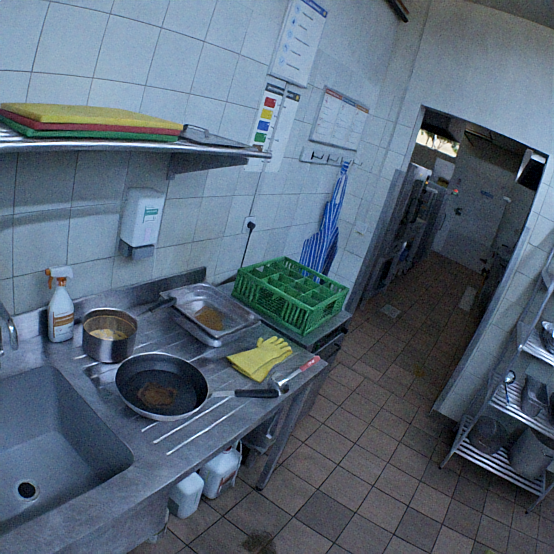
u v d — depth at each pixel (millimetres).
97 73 961
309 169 2216
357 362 3256
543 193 2035
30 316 1094
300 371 1391
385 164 2630
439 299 5324
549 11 1502
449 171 9244
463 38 2091
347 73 2069
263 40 1428
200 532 1507
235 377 1286
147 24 998
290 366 1431
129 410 1011
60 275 1086
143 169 1286
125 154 1194
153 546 1363
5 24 656
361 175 2748
